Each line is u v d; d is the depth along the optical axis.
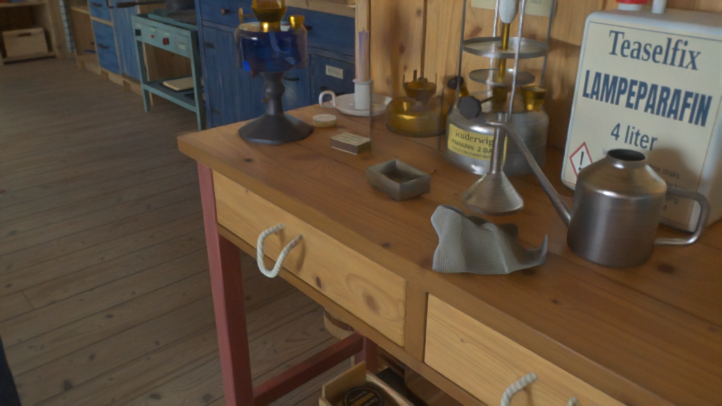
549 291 0.601
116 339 1.718
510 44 0.894
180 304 1.875
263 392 1.281
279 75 0.982
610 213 0.620
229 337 1.151
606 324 0.553
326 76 2.301
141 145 3.164
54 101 3.893
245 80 2.750
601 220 0.628
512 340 0.570
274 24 0.949
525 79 0.870
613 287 0.609
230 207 0.987
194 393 1.527
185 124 3.487
